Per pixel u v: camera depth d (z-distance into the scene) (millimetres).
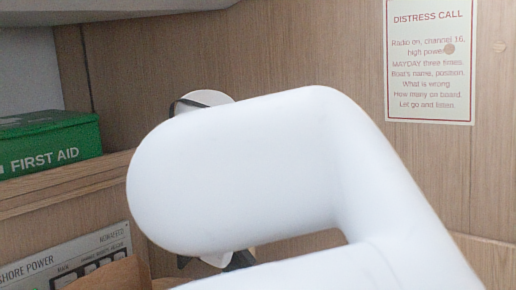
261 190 264
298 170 265
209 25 810
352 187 257
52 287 894
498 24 539
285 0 705
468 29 558
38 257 870
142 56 937
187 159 264
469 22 556
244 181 262
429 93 599
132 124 1002
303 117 273
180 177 262
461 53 567
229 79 805
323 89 291
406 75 613
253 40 757
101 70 1032
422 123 612
